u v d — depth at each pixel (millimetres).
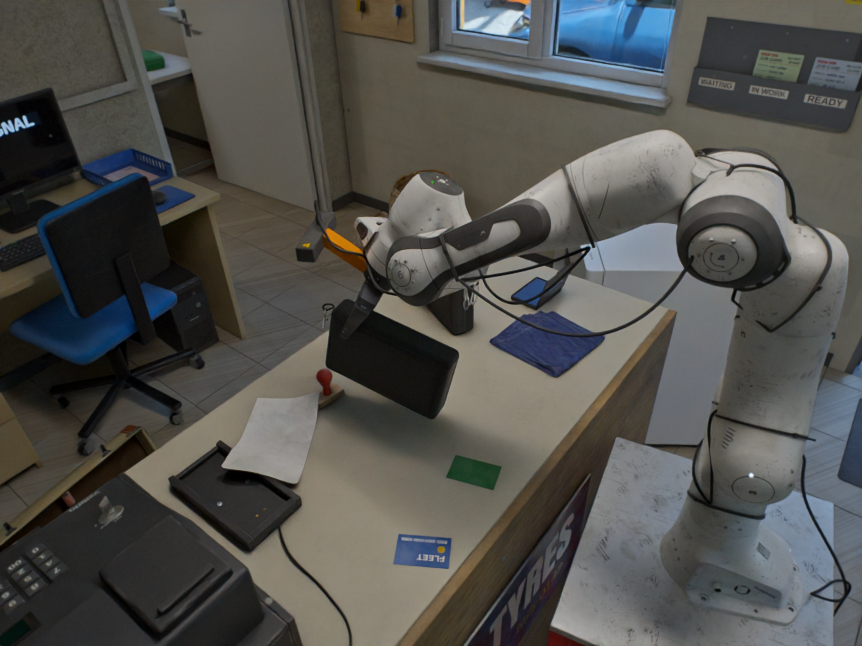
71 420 2617
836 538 2076
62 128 2428
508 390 1294
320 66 3512
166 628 696
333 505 1084
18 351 2761
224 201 4169
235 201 4164
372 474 1134
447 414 1246
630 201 755
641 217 771
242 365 2858
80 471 1822
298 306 3204
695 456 1021
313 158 3809
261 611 812
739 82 2364
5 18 2301
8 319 2604
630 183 746
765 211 676
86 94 2591
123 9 2605
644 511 1196
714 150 793
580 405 1253
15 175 2343
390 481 1121
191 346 2872
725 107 2436
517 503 1076
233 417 1258
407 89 3394
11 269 2139
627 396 1389
